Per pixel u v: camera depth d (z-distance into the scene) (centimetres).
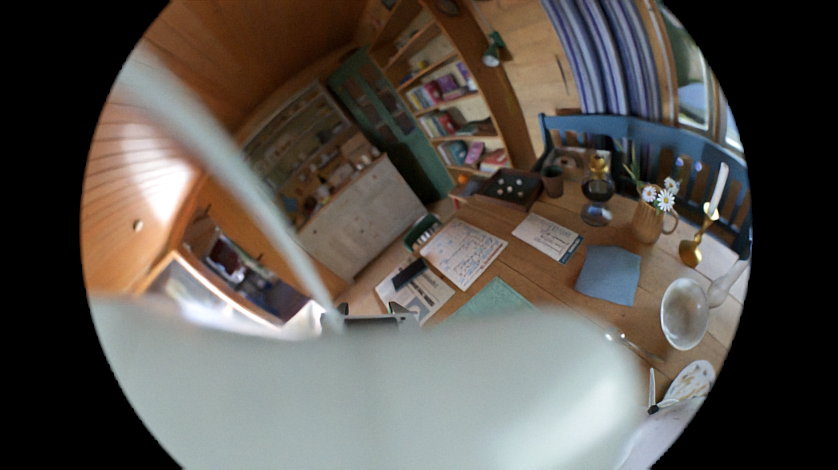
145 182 41.1
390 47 124.0
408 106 153.7
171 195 86.3
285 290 327.2
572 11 24.8
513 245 53.9
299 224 166.7
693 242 13.1
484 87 84.4
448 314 50.6
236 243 144.3
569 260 40.2
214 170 111.3
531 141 113.4
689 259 14.0
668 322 13.1
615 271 28.4
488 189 77.1
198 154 97.9
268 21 46.2
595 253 35.8
